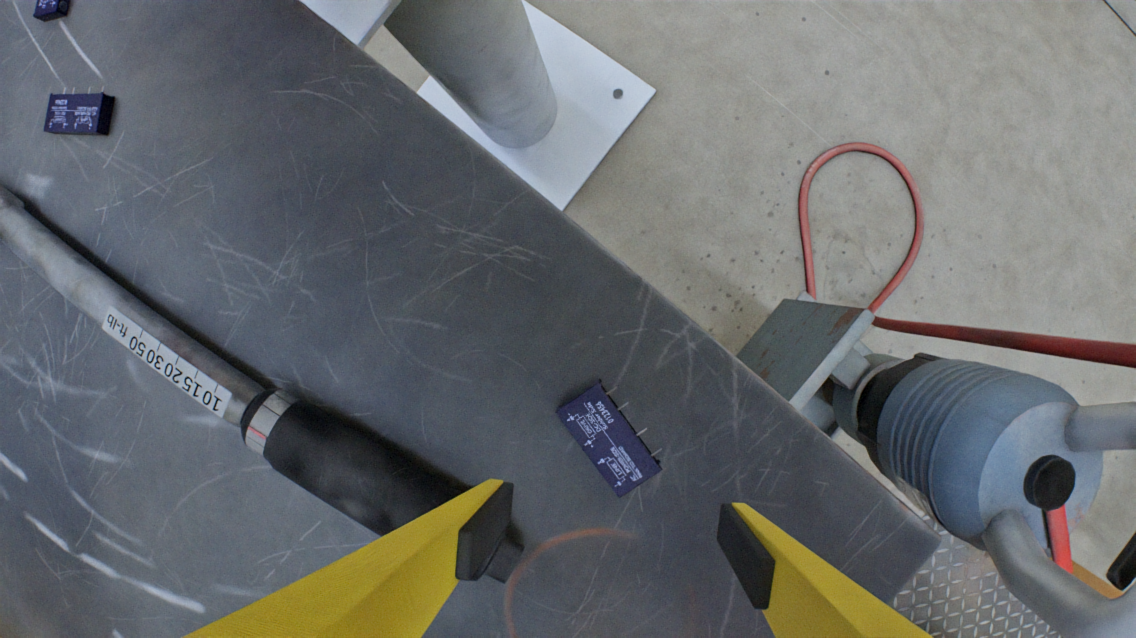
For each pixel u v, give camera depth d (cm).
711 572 24.4
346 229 25.2
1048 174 107.9
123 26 25.9
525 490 24.8
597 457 23.7
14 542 27.0
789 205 111.9
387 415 25.2
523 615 24.9
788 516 24.1
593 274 24.5
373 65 25.0
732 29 112.1
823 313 55.8
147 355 23.1
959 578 109.8
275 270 25.4
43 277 23.9
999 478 29.4
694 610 24.4
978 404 31.8
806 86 111.3
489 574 22.7
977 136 109.0
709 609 24.4
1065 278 108.0
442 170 24.9
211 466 25.8
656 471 23.5
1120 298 106.9
